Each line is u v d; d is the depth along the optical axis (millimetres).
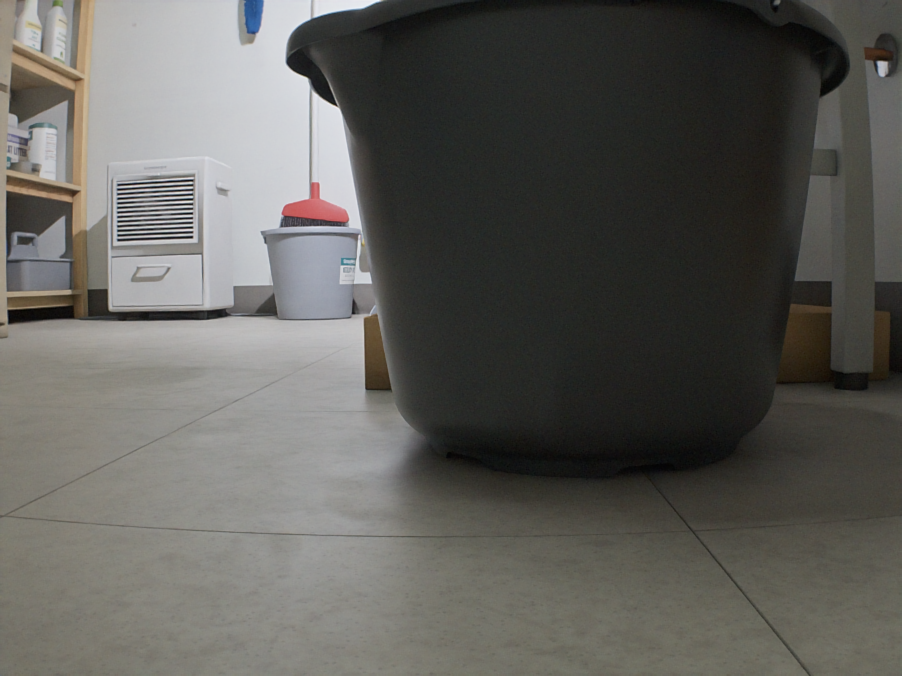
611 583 250
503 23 336
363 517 330
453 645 207
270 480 393
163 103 2497
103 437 496
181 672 186
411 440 496
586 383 365
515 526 316
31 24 2141
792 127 370
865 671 173
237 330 1707
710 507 331
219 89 2488
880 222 816
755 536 289
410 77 368
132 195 2188
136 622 215
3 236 1506
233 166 2502
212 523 318
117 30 2486
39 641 195
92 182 2521
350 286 2213
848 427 493
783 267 392
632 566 265
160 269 2204
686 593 237
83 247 2494
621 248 349
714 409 378
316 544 294
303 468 420
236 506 344
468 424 395
